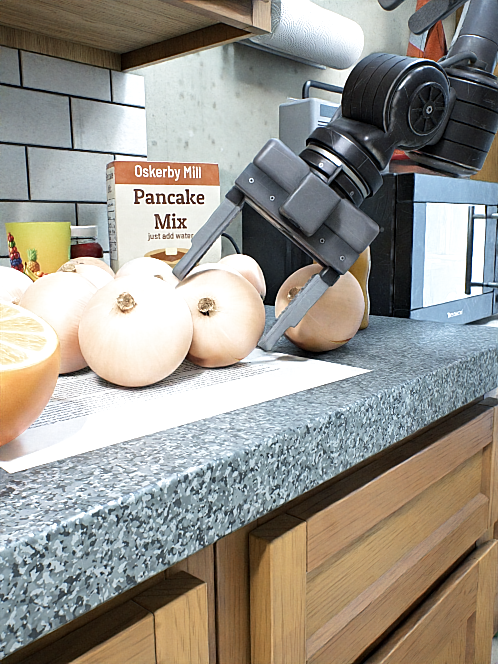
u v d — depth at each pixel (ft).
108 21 2.726
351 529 1.460
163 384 1.515
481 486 2.162
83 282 1.586
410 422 1.547
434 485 1.859
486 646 2.314
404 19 5.428
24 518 0.821
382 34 5.184
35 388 0.987
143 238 2.707
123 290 1.422
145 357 1.393
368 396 1.391
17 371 0.949
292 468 1.183
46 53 2.932
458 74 1.626
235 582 1.260
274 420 1.224
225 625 1.250
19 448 1.083
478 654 2.254
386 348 1.929
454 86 1.628
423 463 1.727
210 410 1.294
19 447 1.088
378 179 1.559
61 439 1.127
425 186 3.067
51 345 1.054
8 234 2.502
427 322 2.435
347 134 1.533
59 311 1.508
